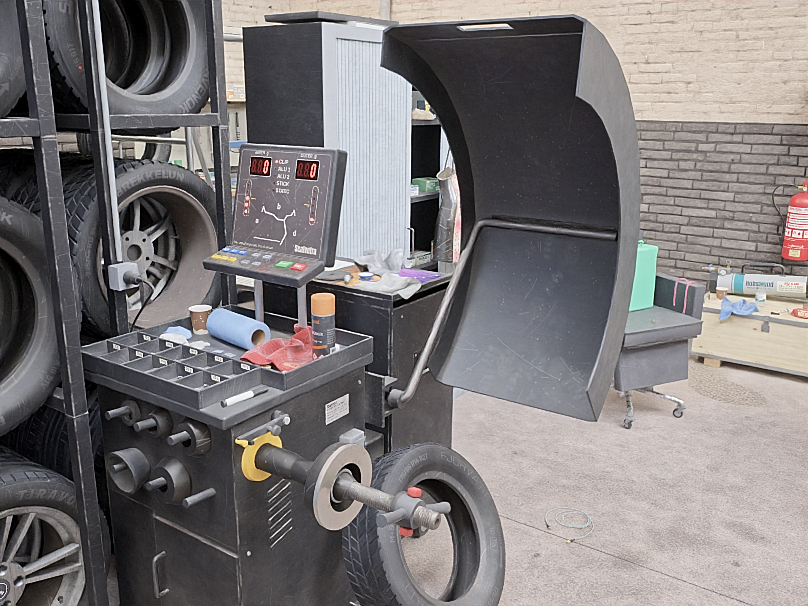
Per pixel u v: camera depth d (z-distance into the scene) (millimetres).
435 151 3851
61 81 2075
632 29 5003
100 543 2017
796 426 3721
